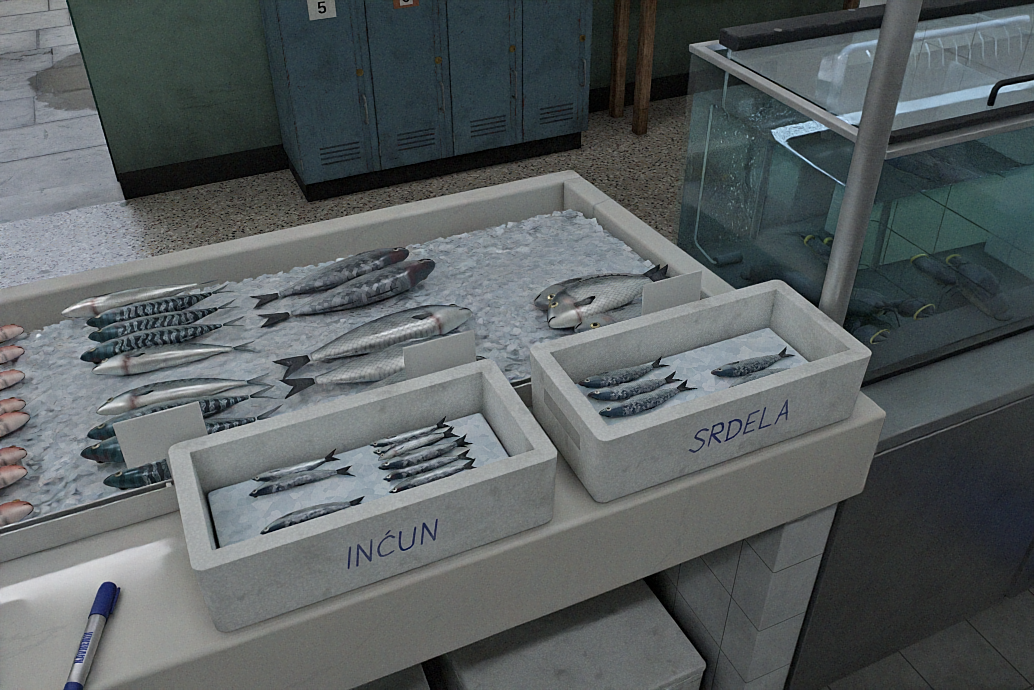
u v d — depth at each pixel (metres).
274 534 0.921
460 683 1.668
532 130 3.937
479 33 3.593
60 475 1.177
